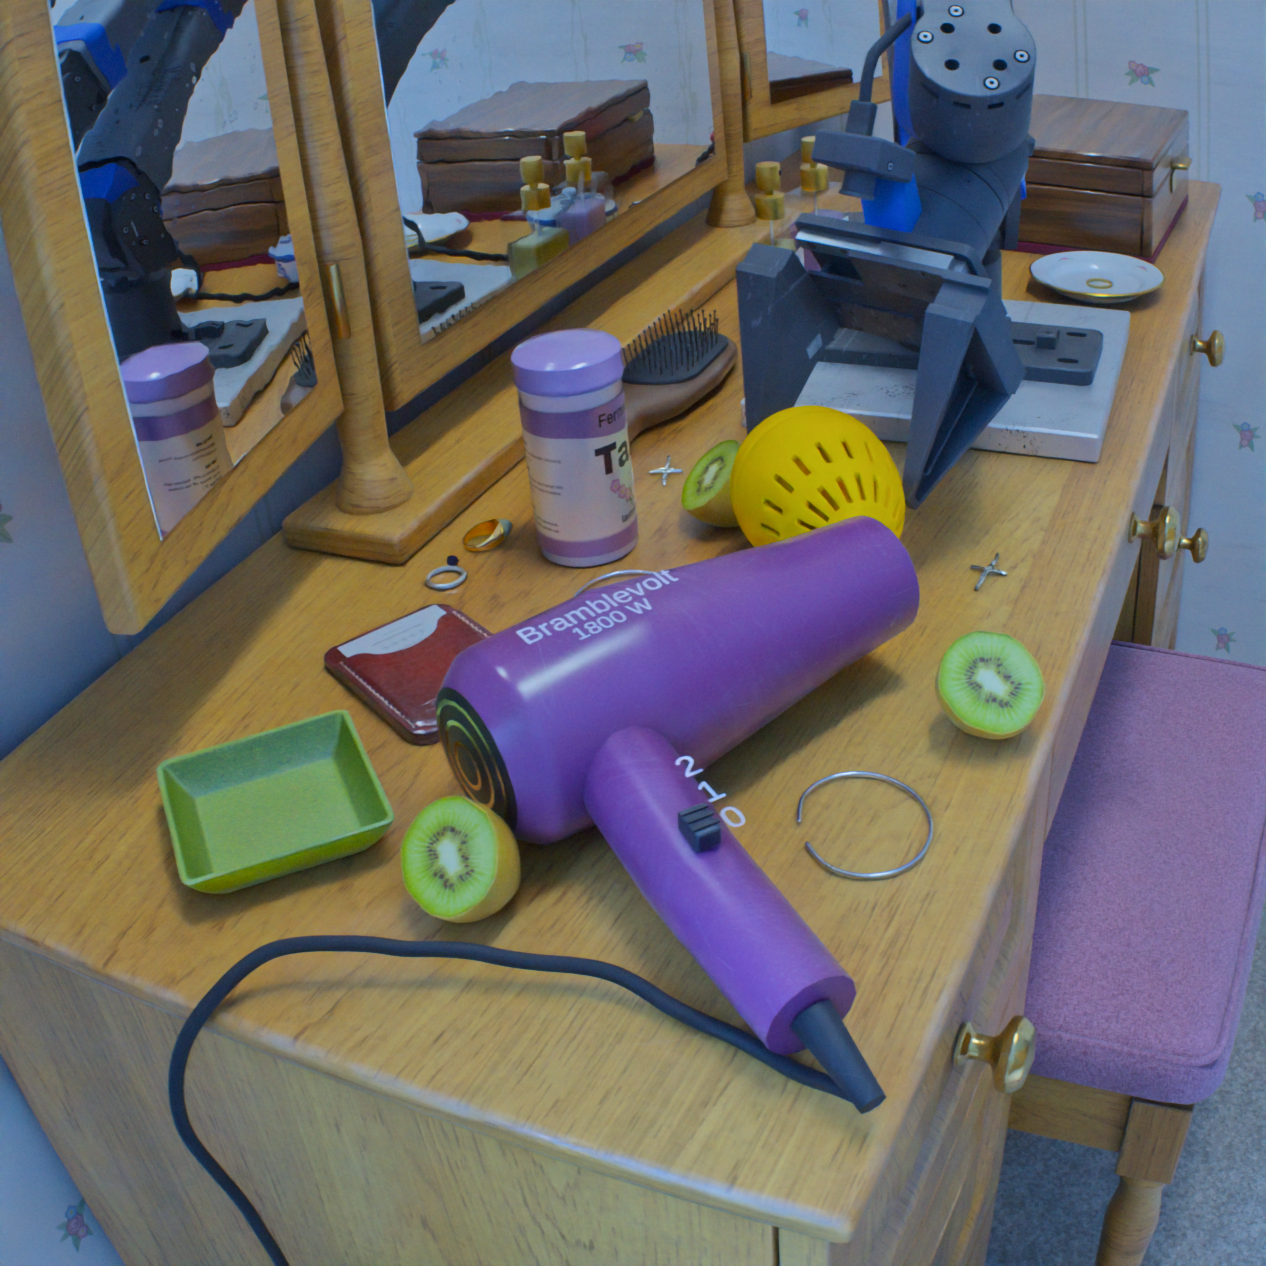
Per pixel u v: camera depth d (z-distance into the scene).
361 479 0.776
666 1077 0.457
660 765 0.511
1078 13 1.324
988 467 0.802
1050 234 1.105
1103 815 0.988
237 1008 0.498
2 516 0.654
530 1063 0.467
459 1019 0.487
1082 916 0.893
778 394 0.735
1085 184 1.068
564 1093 0.455
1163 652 1.169
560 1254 0.506
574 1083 0.458
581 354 0.694
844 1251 0.460
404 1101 0.465
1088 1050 0.825
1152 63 1.317
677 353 0.897
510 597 0.727
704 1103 0.446
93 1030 0.585
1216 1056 0.801
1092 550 0.715
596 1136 0.438
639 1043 0.471
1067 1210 1.206
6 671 0.671
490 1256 0.532
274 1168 0.575
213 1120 0.577
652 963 0.503
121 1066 0.592
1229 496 1.524
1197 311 1.282
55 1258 0.735
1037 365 0.851
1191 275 1.060
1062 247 1.106
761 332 0.716
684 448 0.856
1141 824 0.975
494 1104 0.453
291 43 0.655
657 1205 0.459
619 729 0.525
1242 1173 1.202
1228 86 1.292
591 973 0.487
